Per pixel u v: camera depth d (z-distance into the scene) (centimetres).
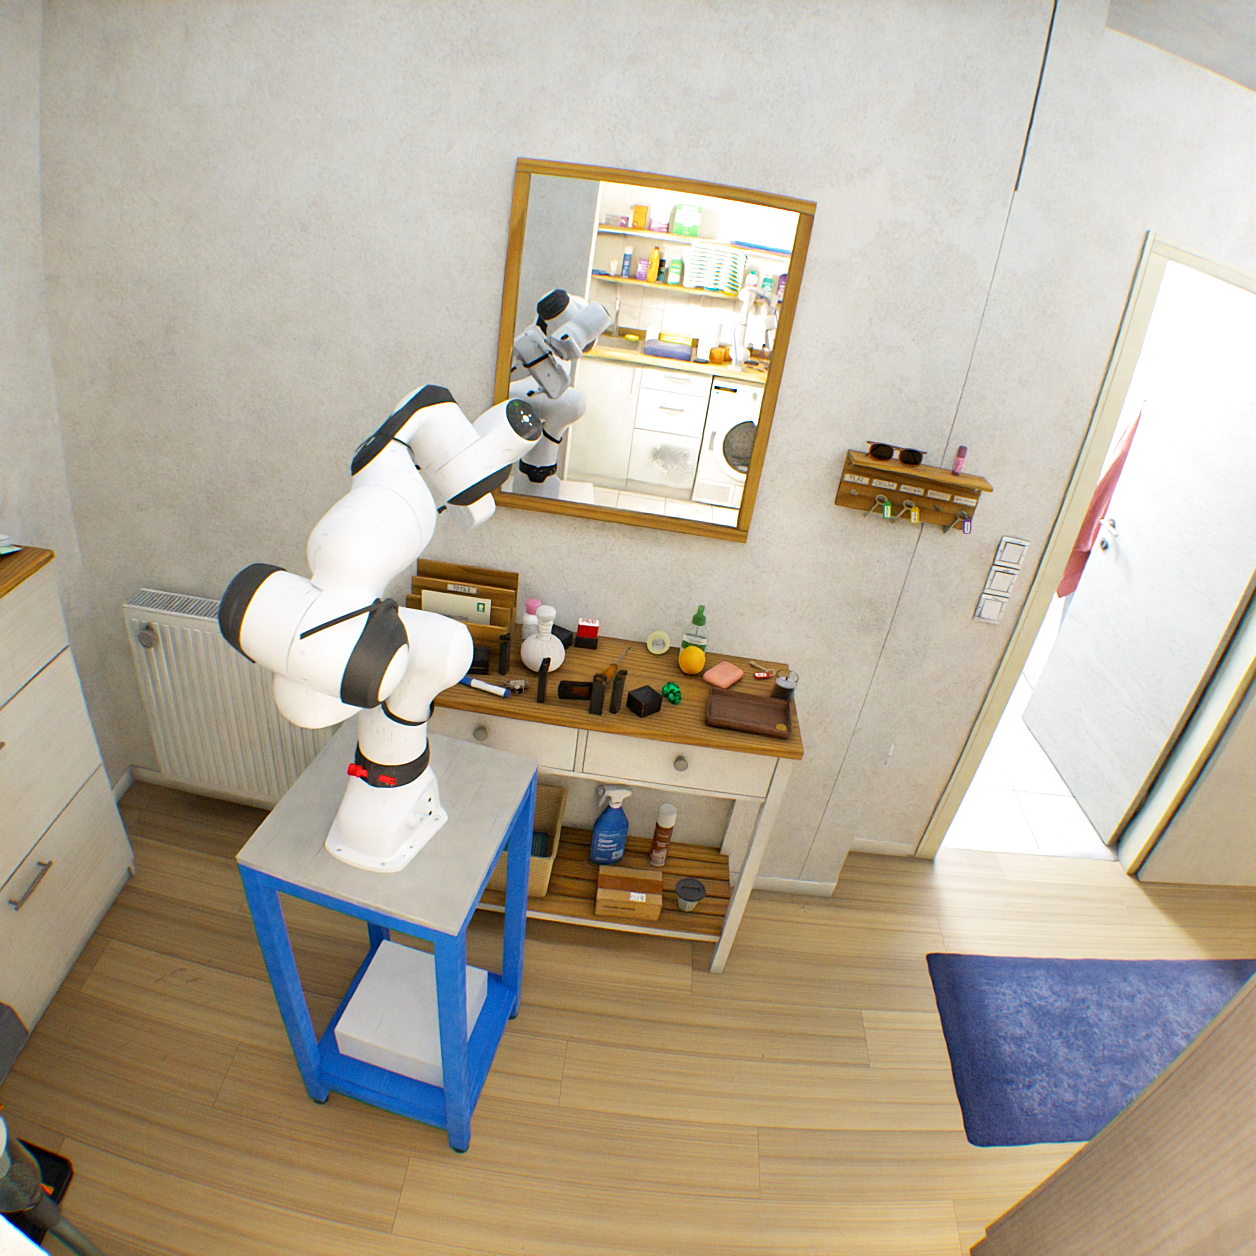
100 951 180.2
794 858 236.8
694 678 189.1
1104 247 163.1
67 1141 135.5
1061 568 206.2
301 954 195.9
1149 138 148.1
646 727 170.3
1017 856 269.9
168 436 176.4
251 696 199.4
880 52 129.2
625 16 128.5
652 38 130.6
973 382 162.6
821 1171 165.2
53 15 122.2
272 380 169.1
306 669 79.8
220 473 181.2
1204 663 237.6
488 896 204.6
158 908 196.9
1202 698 246.7
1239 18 102.6
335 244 153.2
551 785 226.0
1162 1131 104.0
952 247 148.2
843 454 173.1
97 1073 151.8
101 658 211.9
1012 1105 182.8
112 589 199.8
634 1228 149.1
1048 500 197.5
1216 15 105.9
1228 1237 81.7
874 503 176.9
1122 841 275.4
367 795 122.1
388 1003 163.3
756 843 186.7
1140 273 164.2
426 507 92.0
